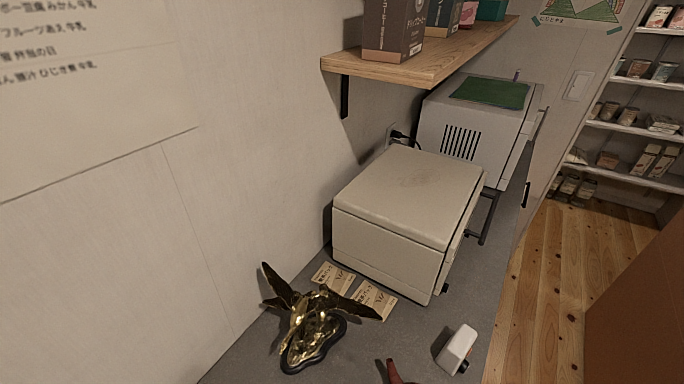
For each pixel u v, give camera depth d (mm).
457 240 573
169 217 396
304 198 675
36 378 324
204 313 519
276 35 448
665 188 2008
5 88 233
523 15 1210
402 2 455
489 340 633
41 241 287
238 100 428
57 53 251
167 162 368
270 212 584
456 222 606
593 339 1436
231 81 408
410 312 684
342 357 602
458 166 783
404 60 519
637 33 1929
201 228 449
